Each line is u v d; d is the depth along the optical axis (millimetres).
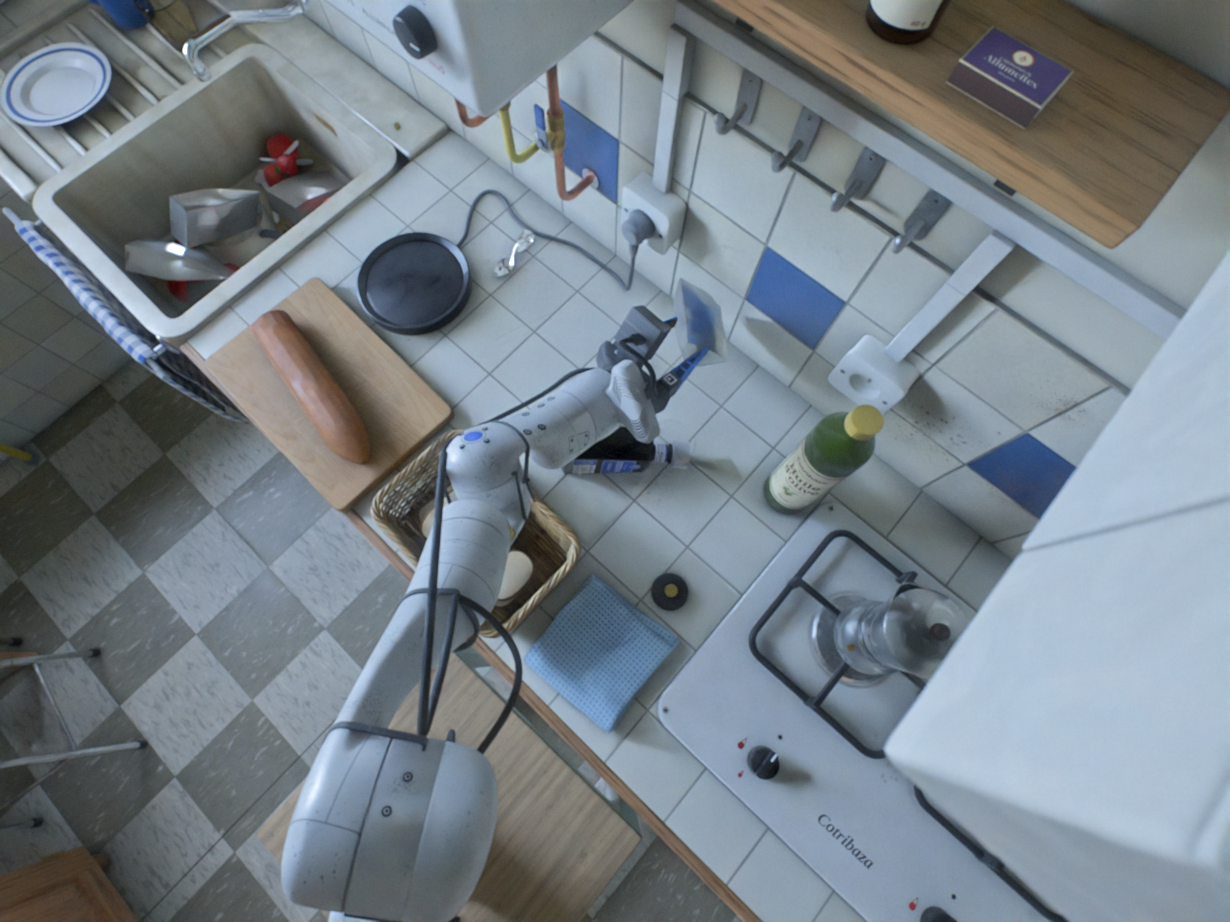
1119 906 114
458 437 585
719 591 854
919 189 557
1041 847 122
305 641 1682
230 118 1198
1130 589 126
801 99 561
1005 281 564
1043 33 378
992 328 602
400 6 511
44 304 1641
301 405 883
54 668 1663
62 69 1152
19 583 1734
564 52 572
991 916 727
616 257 1023
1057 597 147
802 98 559
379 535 881
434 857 319
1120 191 341
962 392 694
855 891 735
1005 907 729
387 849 316
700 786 779
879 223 610
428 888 318
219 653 1673
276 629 1692
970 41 376
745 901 741
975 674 153
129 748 1549
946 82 366
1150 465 155
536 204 1056
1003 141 353
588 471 892
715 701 802
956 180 514
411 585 471
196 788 1571
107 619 1702
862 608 750
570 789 950
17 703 1636
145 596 1721
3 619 1703
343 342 954
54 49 1151
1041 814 108
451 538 495
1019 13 383
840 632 763
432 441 924
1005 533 828
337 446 861
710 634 836
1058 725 115
